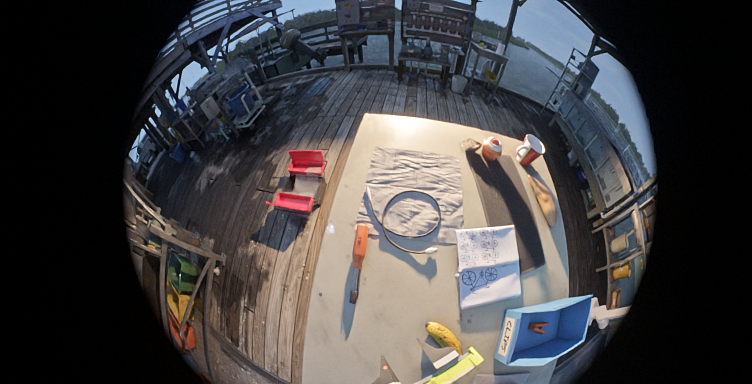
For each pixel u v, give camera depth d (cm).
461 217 40.9
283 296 97.5
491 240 35.9
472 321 27.9
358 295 32.0
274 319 85.0
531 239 36.4
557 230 37.1
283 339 77.1
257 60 234.7
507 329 23.3
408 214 41.4
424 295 32.0
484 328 26.5
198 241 90.1
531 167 49.8
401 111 197.4
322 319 28.5
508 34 145.1
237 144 182.0
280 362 64.0
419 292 32.4
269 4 231.5
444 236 38.5
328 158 160.4
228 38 332.1
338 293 32.0
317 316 28.8
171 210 119.8
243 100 147.7
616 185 67.3
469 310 29.4
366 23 185.8
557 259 32.3
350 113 196.5
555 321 21.8
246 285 95.6
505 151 53.0
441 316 29.3
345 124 185.7
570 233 114.2
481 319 27.8
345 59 252.5
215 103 124.9
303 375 19.3
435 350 16.6
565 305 16.2
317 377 19.7
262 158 164.1
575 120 139.5
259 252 112.1
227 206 132.1
